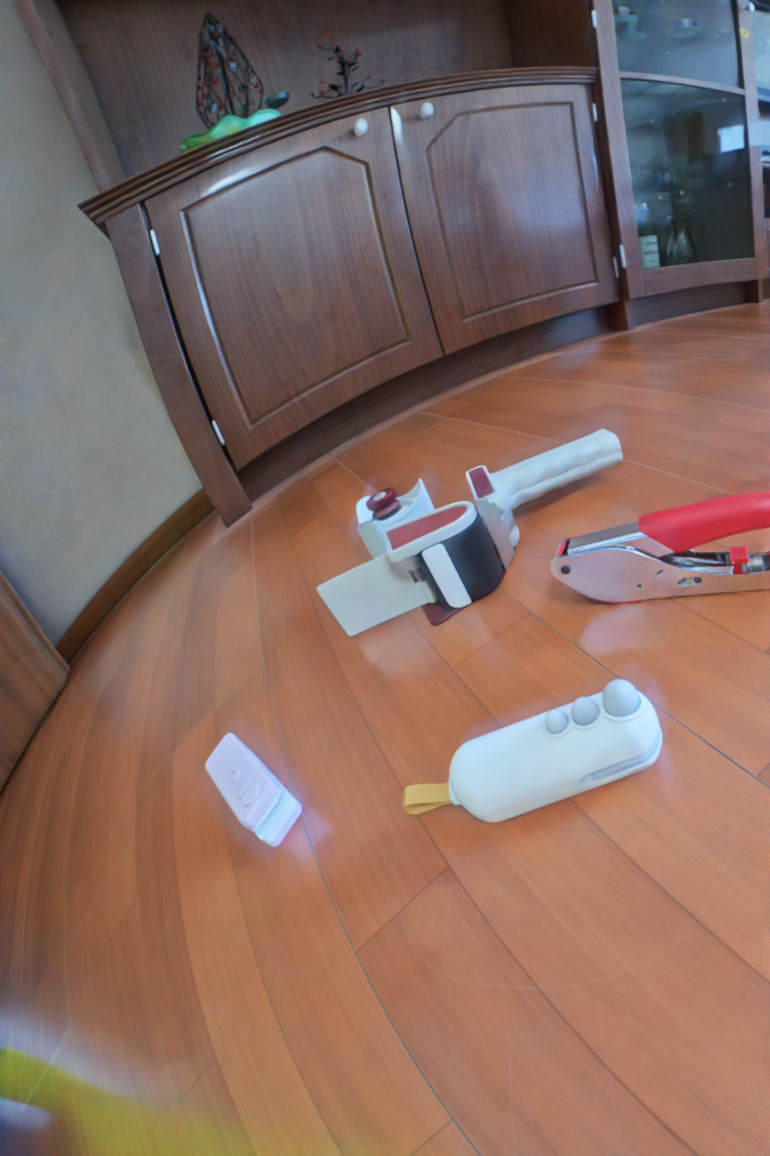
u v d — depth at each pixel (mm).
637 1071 147
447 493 454
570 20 300
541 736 196
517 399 677
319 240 406
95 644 469
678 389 604
